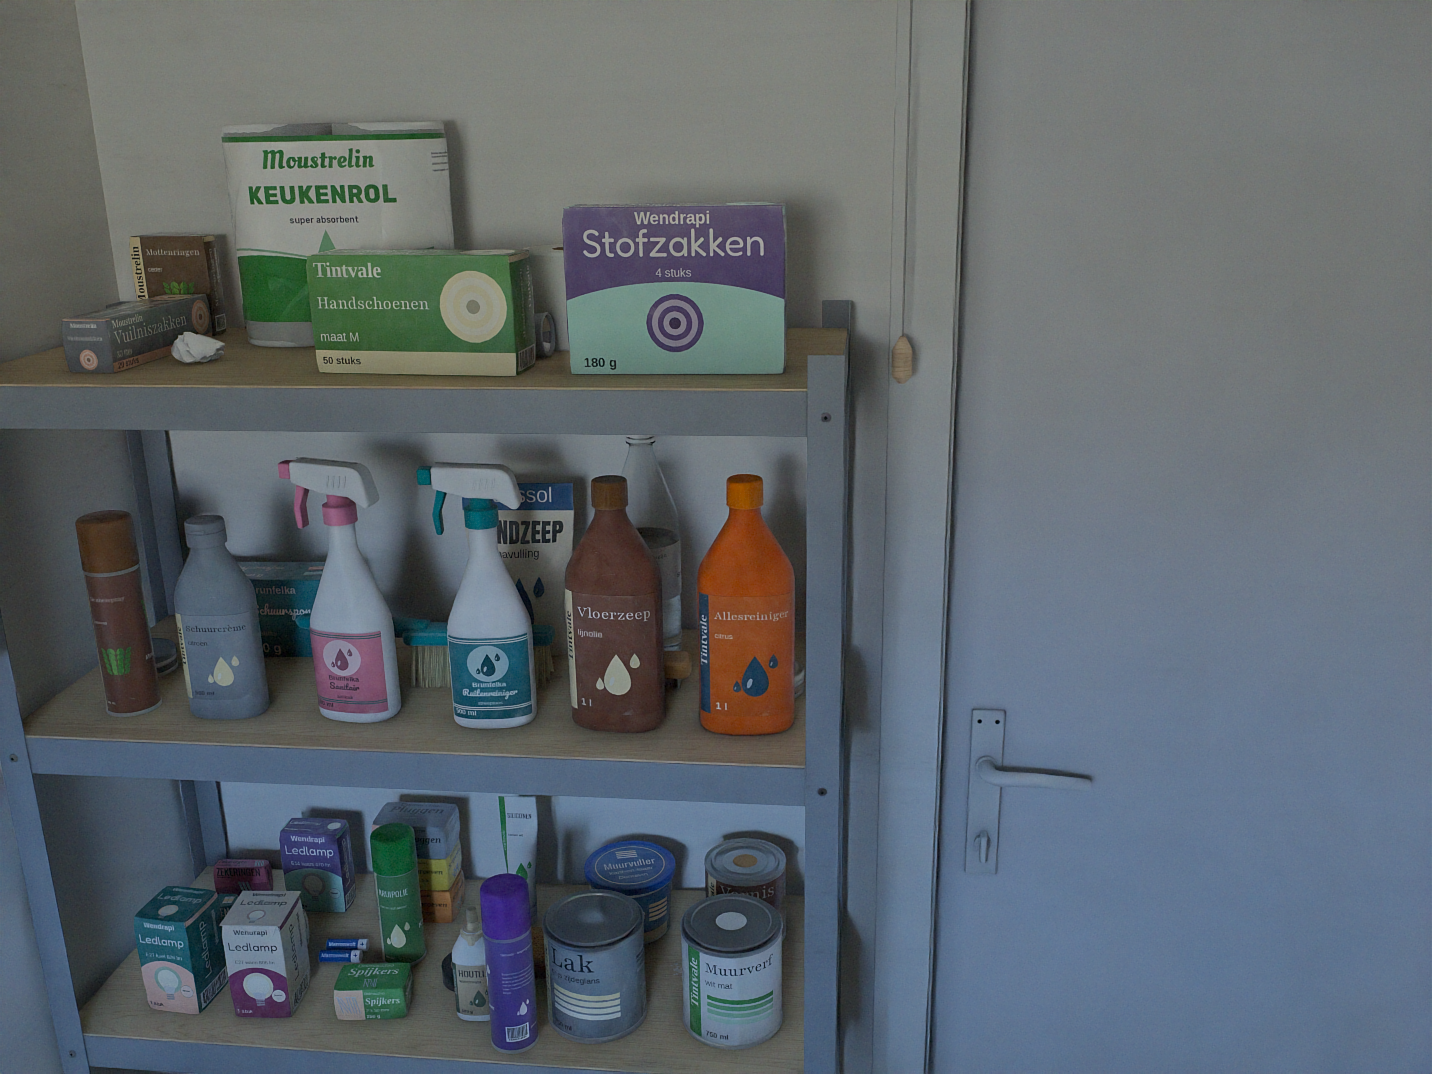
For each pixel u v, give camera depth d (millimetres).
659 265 1172
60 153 1436
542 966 1512
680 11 1388
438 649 1437
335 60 1443
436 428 1179
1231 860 1680
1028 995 1775
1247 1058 1766
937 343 1447
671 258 1170
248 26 1443
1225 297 1473
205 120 1480
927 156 1389
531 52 1417
